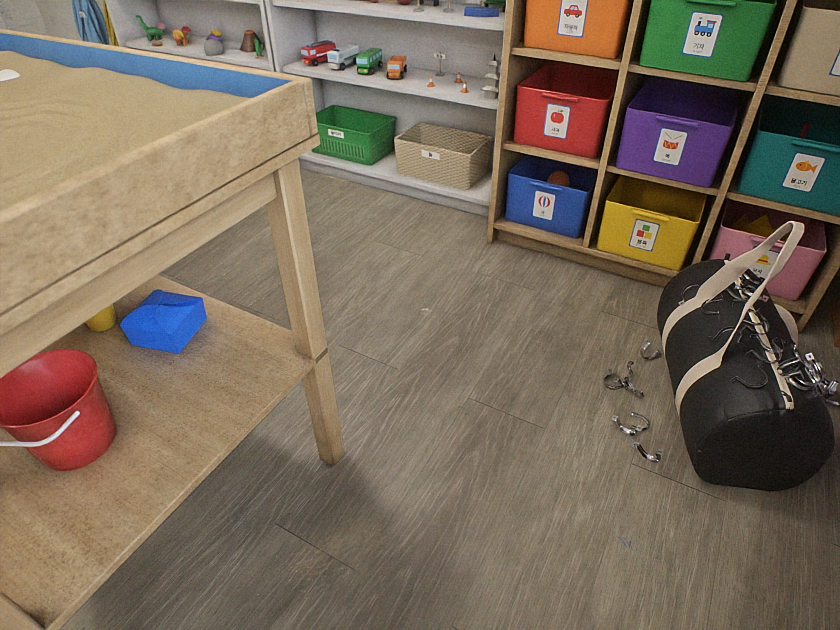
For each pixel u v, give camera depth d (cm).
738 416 94.6
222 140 55.7
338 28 196.9
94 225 46.1
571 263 166.5
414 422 119.7
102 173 45.4
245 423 80.1
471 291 155.8
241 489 106.8
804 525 99.7
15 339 46.6
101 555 64.4
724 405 97.3
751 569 93.6
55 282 44.8
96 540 65.9
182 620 87.8
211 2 218.2
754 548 96.5
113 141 59.3
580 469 110.1
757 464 99.4
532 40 136.2
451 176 186.3
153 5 232.2
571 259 167.1
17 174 54.3
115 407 82.4
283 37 188.6
